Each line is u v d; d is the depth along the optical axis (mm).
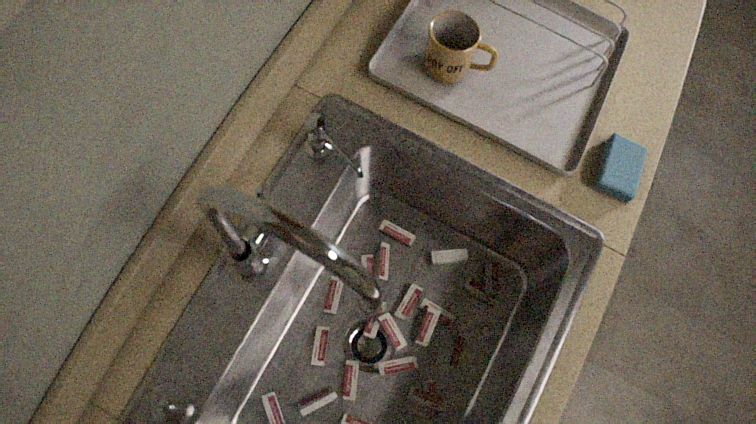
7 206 447
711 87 2064
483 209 913
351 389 914
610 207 877
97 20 447
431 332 947
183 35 584
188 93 657
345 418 900
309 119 795
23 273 509
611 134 921
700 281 1798
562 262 867
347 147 881
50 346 614
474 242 1023
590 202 878
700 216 1877
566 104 929
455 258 998
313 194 853
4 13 346
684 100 2033
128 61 518
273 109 886
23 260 501
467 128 907
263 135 883
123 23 482
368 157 918
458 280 999
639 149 879
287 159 868
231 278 804
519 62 951
